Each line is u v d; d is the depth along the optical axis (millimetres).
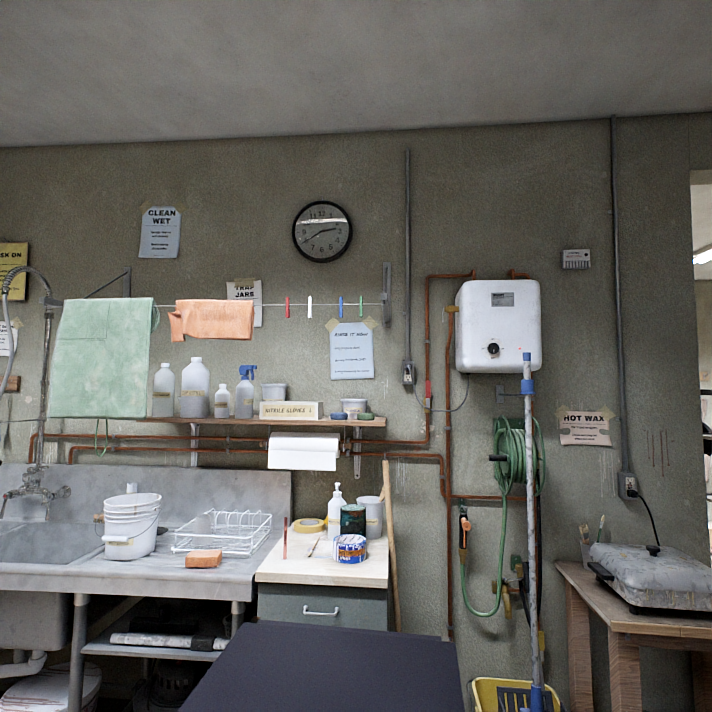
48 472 2110
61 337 1631
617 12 1468
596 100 1901
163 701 1619
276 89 1841
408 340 2008
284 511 1983
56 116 2052
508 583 1900
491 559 1922
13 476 2126
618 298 1932
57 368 1611
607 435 1914
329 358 2063
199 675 1661
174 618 1647
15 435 2190
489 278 2018
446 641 1149
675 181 1970
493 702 1813
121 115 2034
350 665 1044
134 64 1715
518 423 1947
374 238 2086
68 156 2281
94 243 2229
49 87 1856
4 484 2127
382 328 2049
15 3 1461
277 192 2153
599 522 1891
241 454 2069
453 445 1975
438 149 2089
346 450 2021
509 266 2013
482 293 1744
